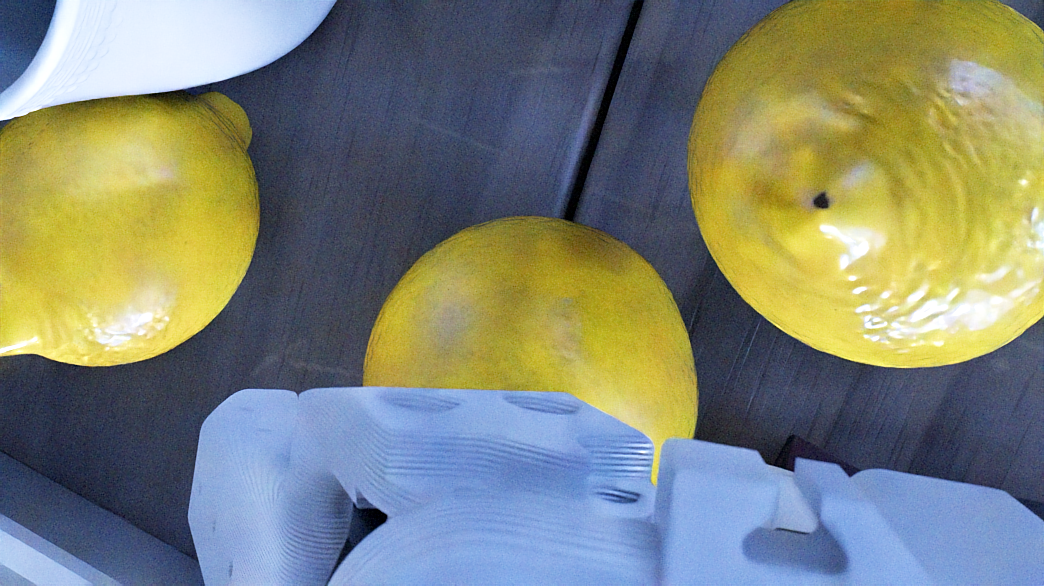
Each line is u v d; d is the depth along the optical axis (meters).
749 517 0.056
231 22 0.203
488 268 0.194
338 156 0.263
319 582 0.086
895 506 0.069
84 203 0.215
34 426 0.313
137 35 0.181
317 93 0.262
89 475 0.308
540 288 0.189
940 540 0.064
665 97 0.231
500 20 0.242
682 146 0.231
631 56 0.232
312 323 0.272
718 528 0.056
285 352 0.277
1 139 0.230
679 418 0.190
